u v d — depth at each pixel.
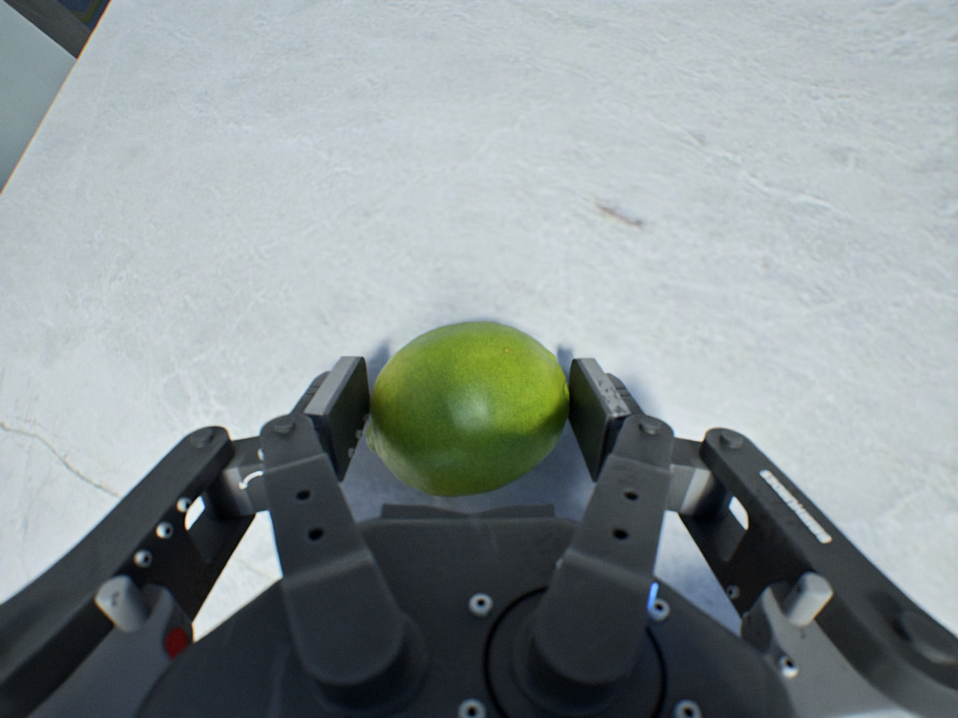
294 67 0.214
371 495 0.160
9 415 0.199
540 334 0.163
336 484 0.062
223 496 0.079
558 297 0.165
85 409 0.190
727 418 0.147
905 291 0.145
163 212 0.207
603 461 0.101
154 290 0.196
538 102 0.184
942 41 0.163
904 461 0.133
